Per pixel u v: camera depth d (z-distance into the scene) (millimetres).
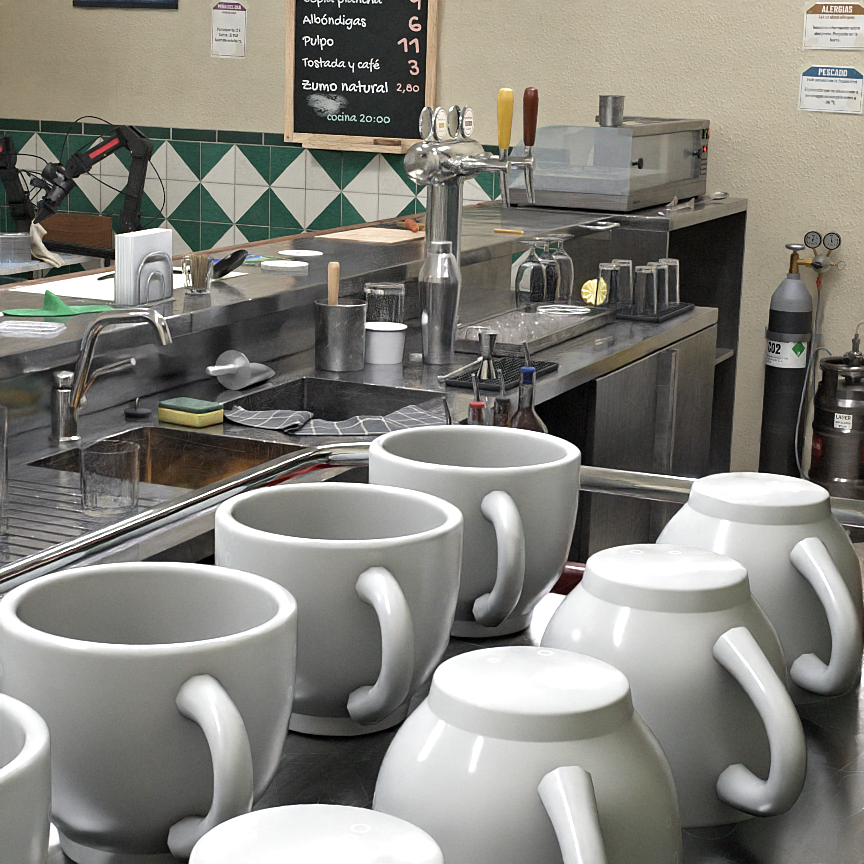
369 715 437
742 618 418
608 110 5475
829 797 430
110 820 366
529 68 6431
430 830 334
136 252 3291
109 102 7144
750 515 492
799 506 493
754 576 486
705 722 408
